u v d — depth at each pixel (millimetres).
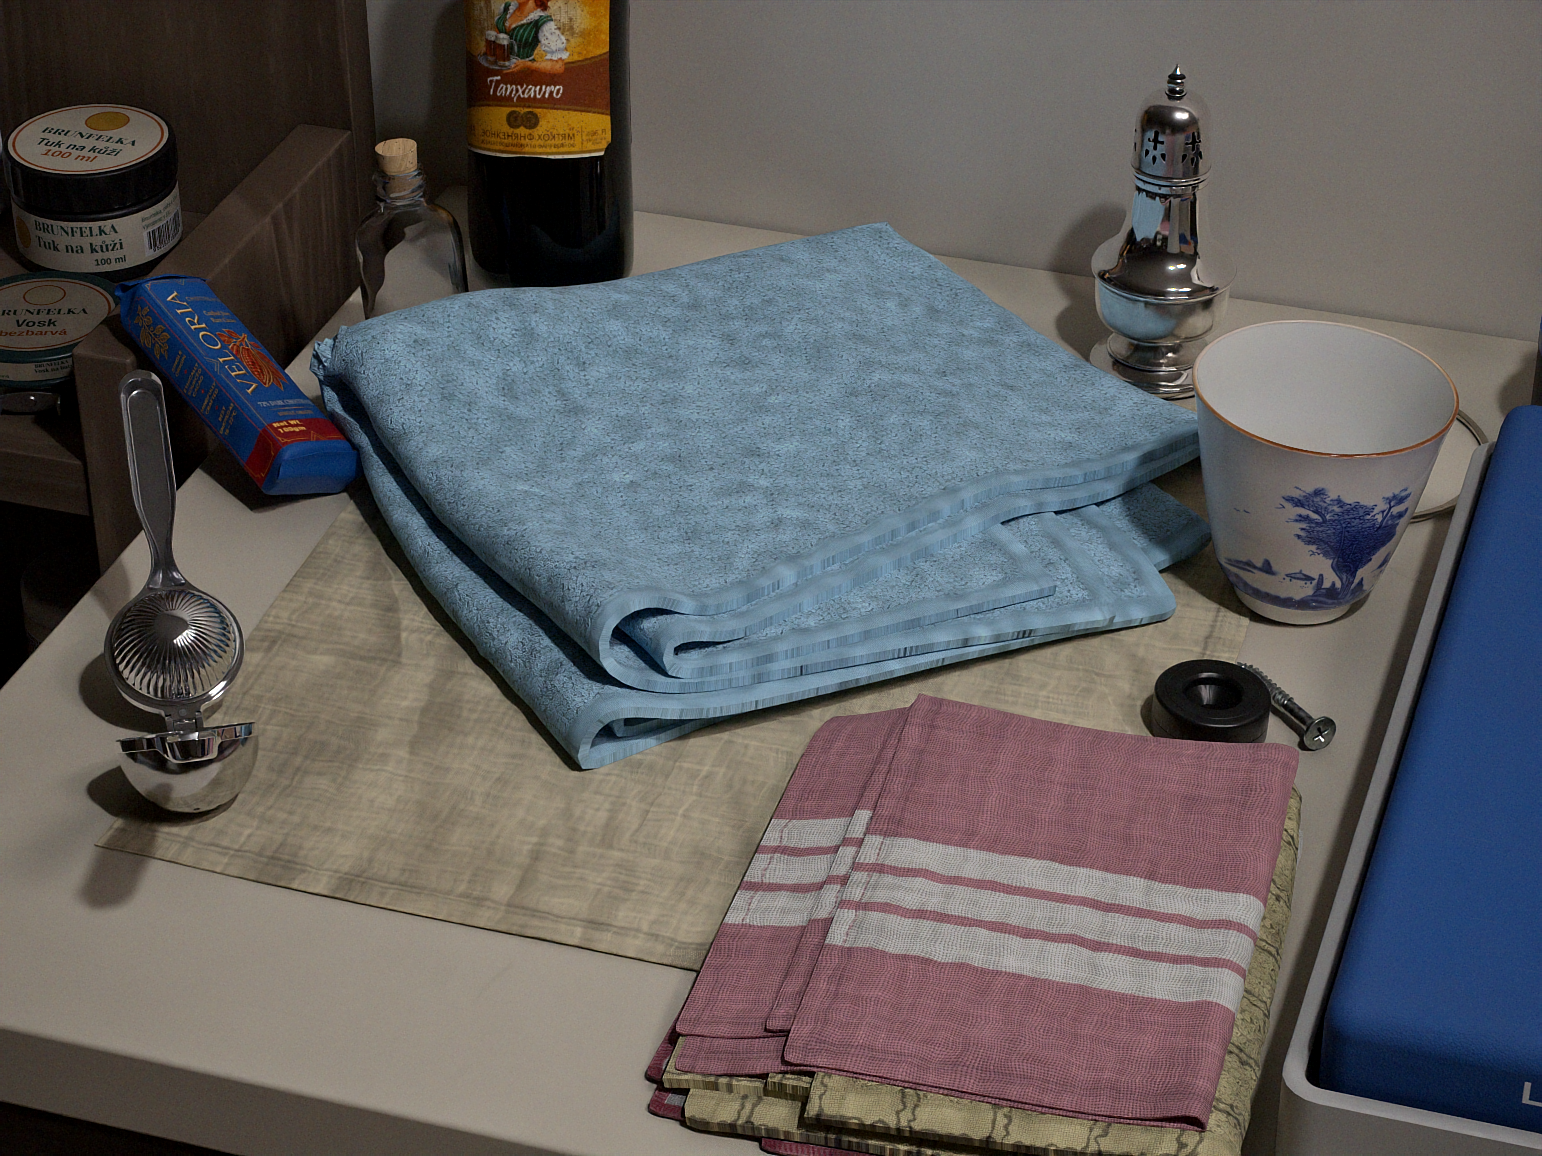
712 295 1332
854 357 1291
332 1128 1007
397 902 1073
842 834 1075
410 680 1174
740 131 1431
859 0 1383
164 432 1188
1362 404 1210
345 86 1451
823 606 1166
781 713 1156
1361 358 1205
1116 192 1392
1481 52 1313
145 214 1444
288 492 1256
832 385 1274
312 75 1453
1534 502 1142
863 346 1300
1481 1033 923
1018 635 1172
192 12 1455
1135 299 1309
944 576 1182
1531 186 1335
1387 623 1201
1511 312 1365
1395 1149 935
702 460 1231
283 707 1161
